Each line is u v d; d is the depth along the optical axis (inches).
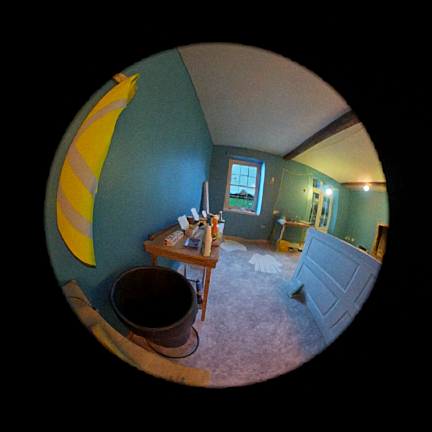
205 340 20.45
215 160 116.60
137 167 22.29
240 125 68.48
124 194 19.94
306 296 33.51
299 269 48.80
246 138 88.26
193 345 17.51
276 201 116.38
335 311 10.50
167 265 46.36
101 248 13.50
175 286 21.85
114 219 17.62
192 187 71.26
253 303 39.96
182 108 32.06
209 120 66.14
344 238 104.95
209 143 95.56
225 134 86.99
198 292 36.26
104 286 11.79
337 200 103.98
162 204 38.78
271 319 28.69
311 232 45.98
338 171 71.51
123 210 20.32
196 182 78.27
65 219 3.48
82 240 5.71
